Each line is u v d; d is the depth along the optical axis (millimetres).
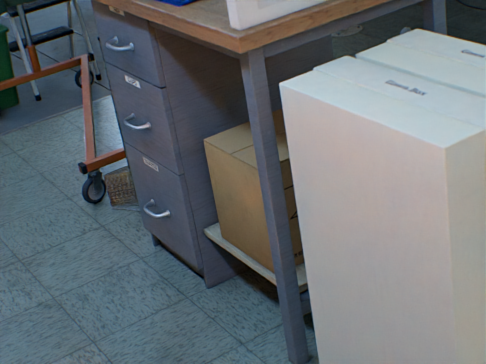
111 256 2916
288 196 2237
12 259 2998
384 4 2059
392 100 1650
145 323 2549
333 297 1955
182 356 2386
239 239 2415
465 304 1603
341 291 1915
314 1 1939
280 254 2119
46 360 2463
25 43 4500
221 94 2466
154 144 2544
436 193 1507
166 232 2729
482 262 1592
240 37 1834
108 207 3232
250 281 2659
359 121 1622
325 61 2627
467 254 1563
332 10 1940
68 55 4960
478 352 1670
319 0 1946
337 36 4533
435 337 1671
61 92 4427
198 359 2364
